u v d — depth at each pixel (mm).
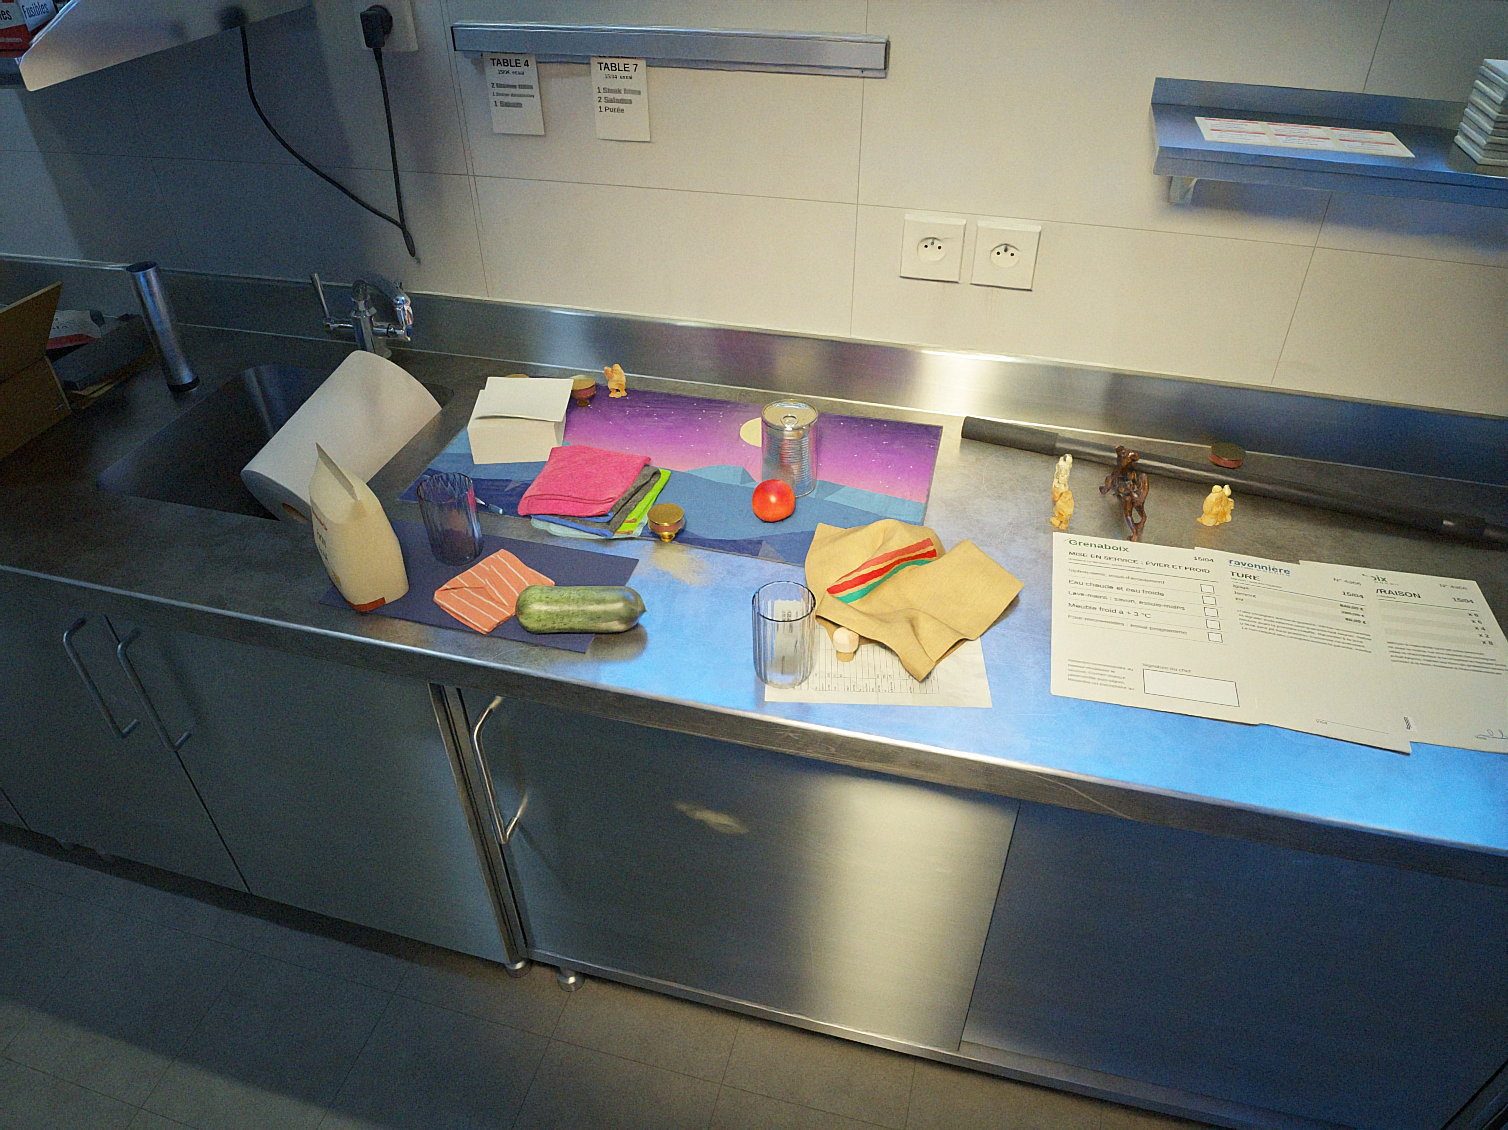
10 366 1442
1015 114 1287
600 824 1374
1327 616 1165
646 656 1126
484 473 1423
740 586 1222
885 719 1048
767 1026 1713
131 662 1400
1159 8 1174
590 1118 1593
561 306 1627
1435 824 931
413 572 1243
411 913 1620
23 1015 1718
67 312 1704
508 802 1401
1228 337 1384
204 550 1288
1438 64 1129
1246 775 983
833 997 1486
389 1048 1682
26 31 1043
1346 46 1144
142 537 1311
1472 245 1231
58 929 1854
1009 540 1290
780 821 1267
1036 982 1365
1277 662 1105
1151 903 1209
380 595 1179
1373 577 1223
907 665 1071
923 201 1384
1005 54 1248
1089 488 1383
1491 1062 1227
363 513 1113
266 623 1181
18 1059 1655
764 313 1547
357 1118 1590
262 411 1743
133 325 1727
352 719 1336
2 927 1856
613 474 1353
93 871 1958
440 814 1418
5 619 1426
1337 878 1105
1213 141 1098
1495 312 1270
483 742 1332
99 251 1811
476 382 1640
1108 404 1468
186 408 1586
